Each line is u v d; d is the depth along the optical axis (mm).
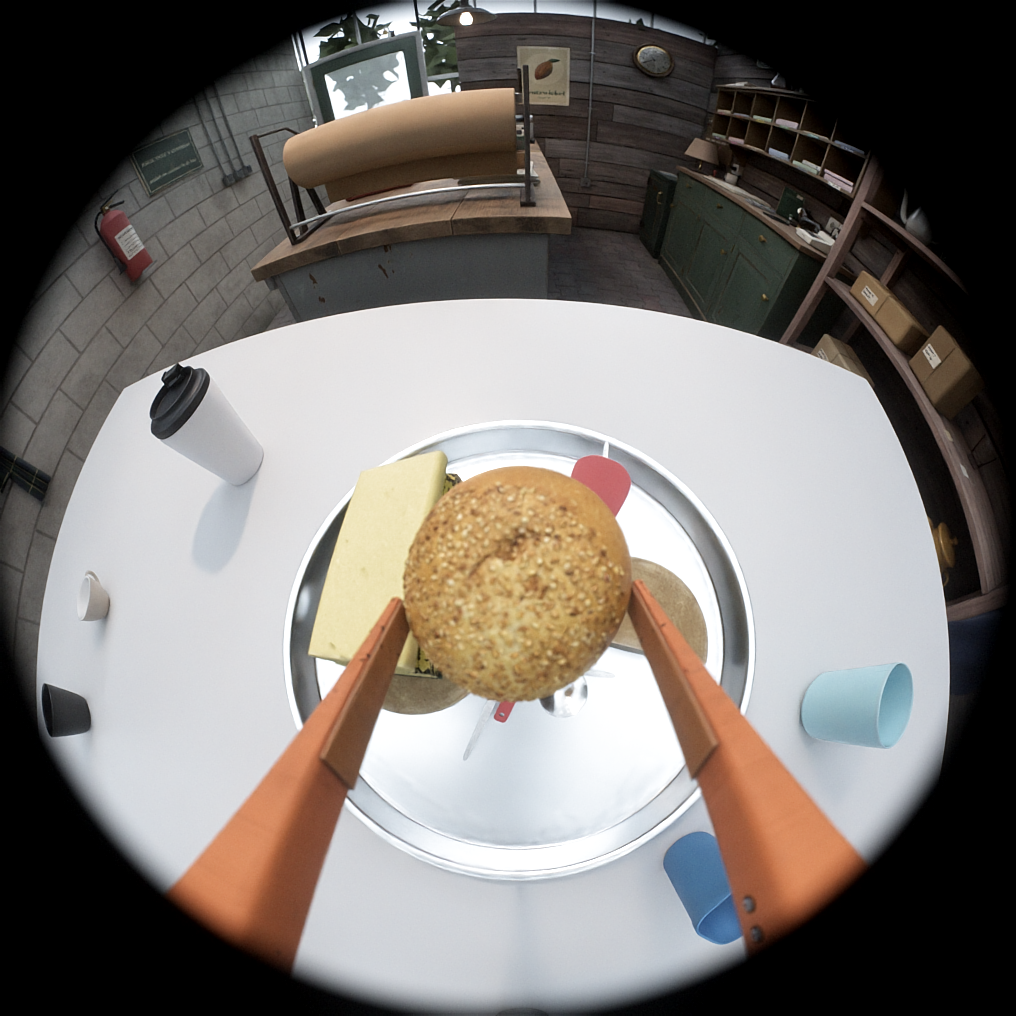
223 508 305
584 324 393
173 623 247
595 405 333
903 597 208
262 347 432
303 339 424
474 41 716
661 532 272
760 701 201
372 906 132
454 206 514
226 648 239
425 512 207
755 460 299
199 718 204
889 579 222
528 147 362
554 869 140
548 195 538
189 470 335
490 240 532
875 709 101
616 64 812
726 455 303
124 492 334
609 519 94
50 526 497
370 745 208
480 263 584
